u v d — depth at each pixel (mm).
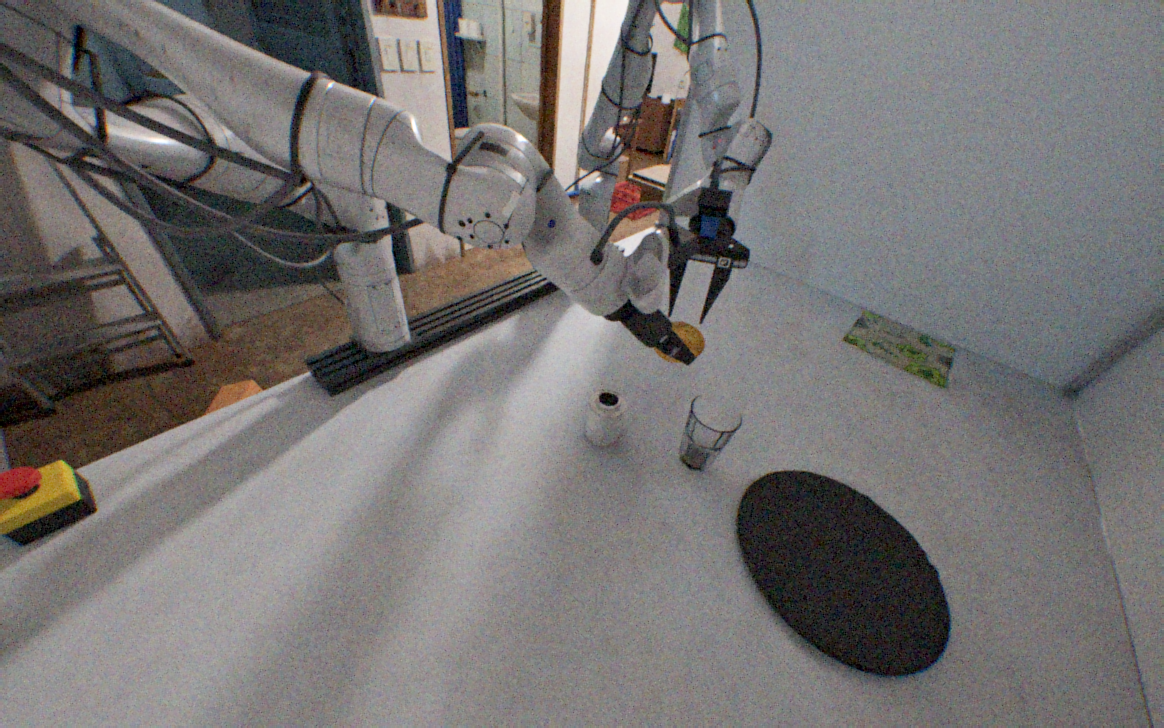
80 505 533
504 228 310
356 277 684
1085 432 913
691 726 452
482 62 3656
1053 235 947
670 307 583
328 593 510
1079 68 825
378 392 772
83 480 568
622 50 757
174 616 474
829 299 1288
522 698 454
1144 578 614
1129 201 856
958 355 1120
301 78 263
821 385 947
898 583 585
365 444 681
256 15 2151
